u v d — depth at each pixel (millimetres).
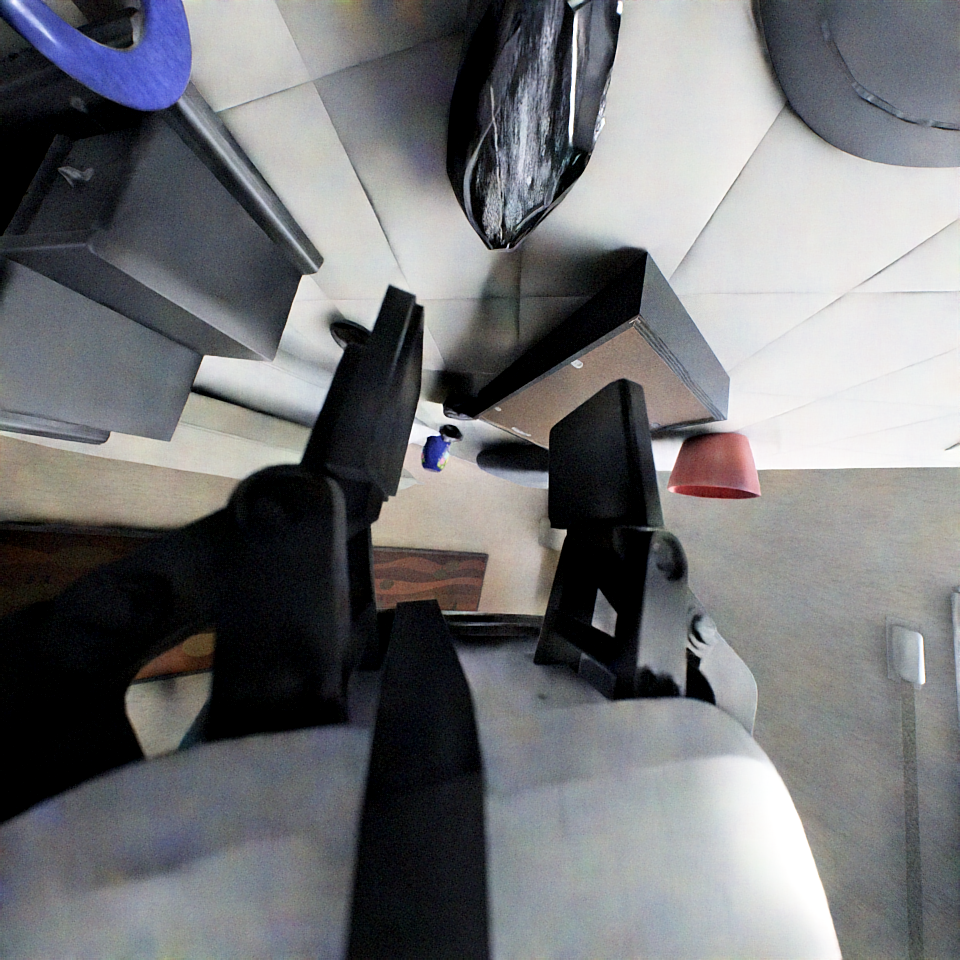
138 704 565
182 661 588
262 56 107
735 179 112
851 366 193
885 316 153
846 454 322
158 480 577
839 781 713
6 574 453
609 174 119
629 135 106
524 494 1381
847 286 142
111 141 130
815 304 155
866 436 275
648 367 185
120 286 133
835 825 702
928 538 694
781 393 239
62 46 61
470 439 674
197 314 147
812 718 774
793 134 97
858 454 315
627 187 122
